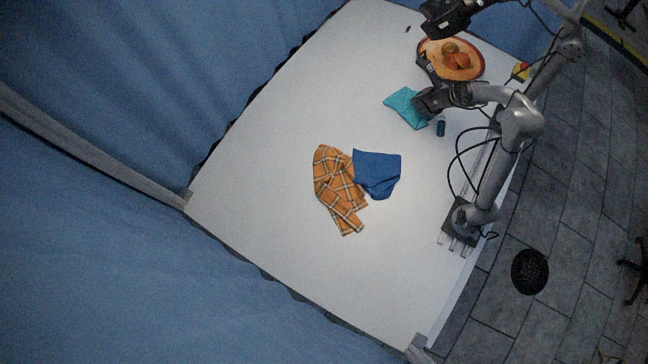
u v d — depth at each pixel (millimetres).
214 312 372
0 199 136
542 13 842
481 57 1058
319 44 1134
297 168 984
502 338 1574
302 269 899
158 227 566
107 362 125
